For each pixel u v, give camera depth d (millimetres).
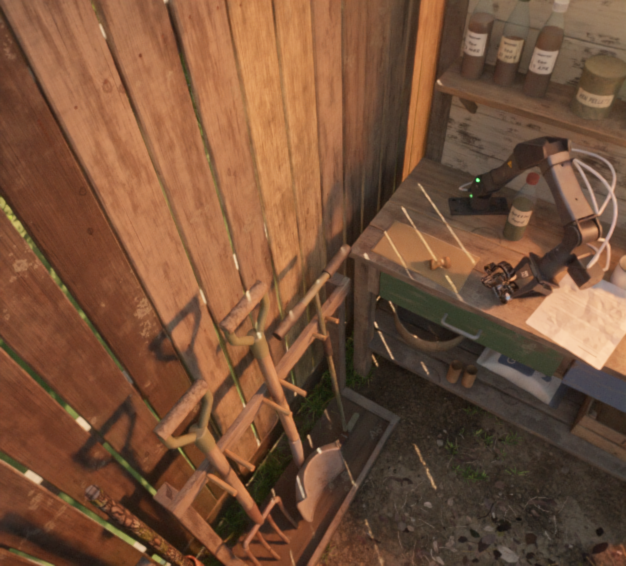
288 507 1922
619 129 1312
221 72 947
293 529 1876
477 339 1590
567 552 1844
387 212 1725
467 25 1472
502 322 1467
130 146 840
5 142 664
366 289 1767
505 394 1946
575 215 1253
